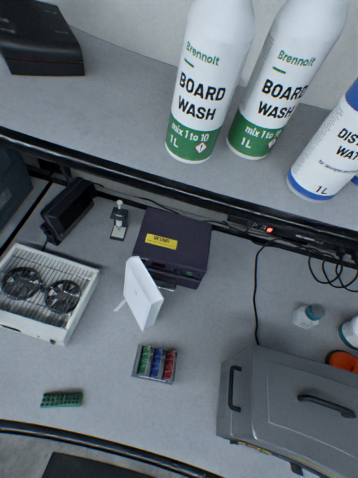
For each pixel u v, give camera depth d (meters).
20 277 0.776
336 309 0.974
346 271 1.077
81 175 1.226
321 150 0.423
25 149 0.451
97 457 1.262
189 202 0.464
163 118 0.547
